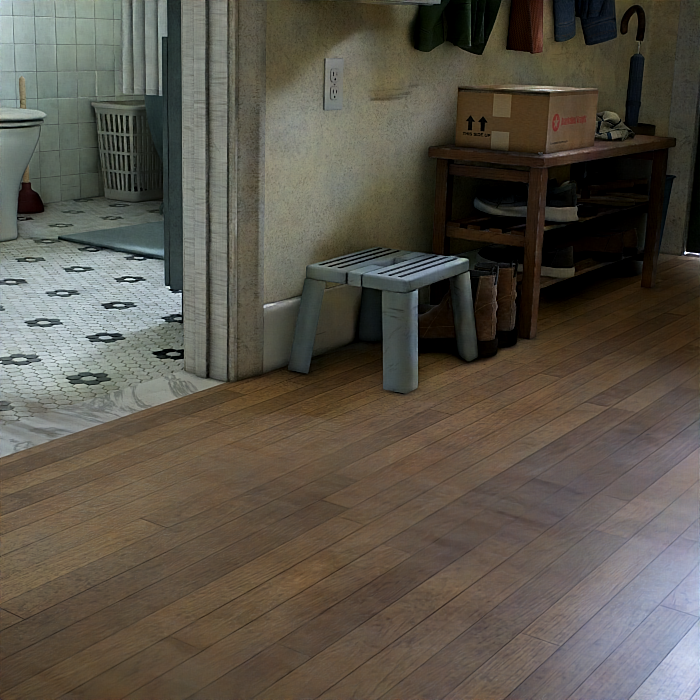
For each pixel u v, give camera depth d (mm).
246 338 2486
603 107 3846
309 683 1335
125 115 4884
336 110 2630
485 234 2925
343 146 2676
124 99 5191
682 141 4044
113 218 4582
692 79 3981
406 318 2410
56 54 4836
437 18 2777
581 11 3486
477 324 2714
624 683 1353
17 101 4714
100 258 3775
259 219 2442
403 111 2857
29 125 3878
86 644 1405
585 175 3822
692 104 3998
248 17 2311
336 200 2692
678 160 4066
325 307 2700
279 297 2579
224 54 2304
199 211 2412
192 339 2513
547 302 3328
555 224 2993
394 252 2692
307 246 2631
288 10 2430
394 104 2819
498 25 3172
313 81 2542
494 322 2721
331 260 2579
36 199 4650
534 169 2802
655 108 4097
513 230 2874
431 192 3035
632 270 3729
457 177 3133
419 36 2809
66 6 4832
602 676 1367
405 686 1334
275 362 2579
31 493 1856
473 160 2872
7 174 3926
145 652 1391
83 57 4955
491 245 3351
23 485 1888
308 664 1375
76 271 3563
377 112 2766
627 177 3637
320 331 2700
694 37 3948
